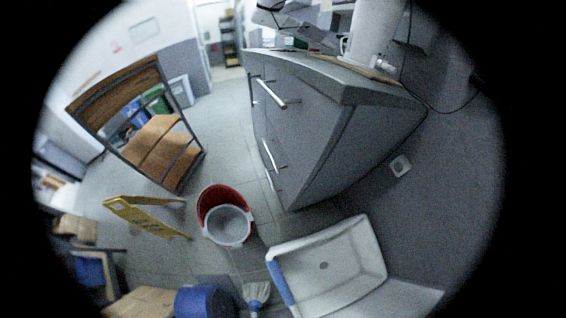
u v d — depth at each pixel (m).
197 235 0.732
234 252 0.684
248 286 0.490
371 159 0.352
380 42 0.093
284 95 0.261
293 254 0.610
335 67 0.144
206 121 1.387
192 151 1.056
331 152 0.213
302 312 0.293
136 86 0.310
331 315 0.222
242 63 2.987
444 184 0.156
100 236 0.499
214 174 1.002
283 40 0.637
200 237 0.726
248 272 0.604
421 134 0.215
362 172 0.481
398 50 0.134
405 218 0.312
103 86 0.151
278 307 0.404
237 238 0.560
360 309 0.188
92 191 0.797
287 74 0.204
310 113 0.197
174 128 1.369
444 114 0.117
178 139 0.890
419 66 0.114
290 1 0.198
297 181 0.379
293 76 0.189
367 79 0.126
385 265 0.370
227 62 2.887
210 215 0.570
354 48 0.139
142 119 1.358
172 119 0.705
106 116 0.236
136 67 0.235
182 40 0.804
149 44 0.604
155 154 0.816
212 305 0.261
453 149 0.118
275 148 0.515
